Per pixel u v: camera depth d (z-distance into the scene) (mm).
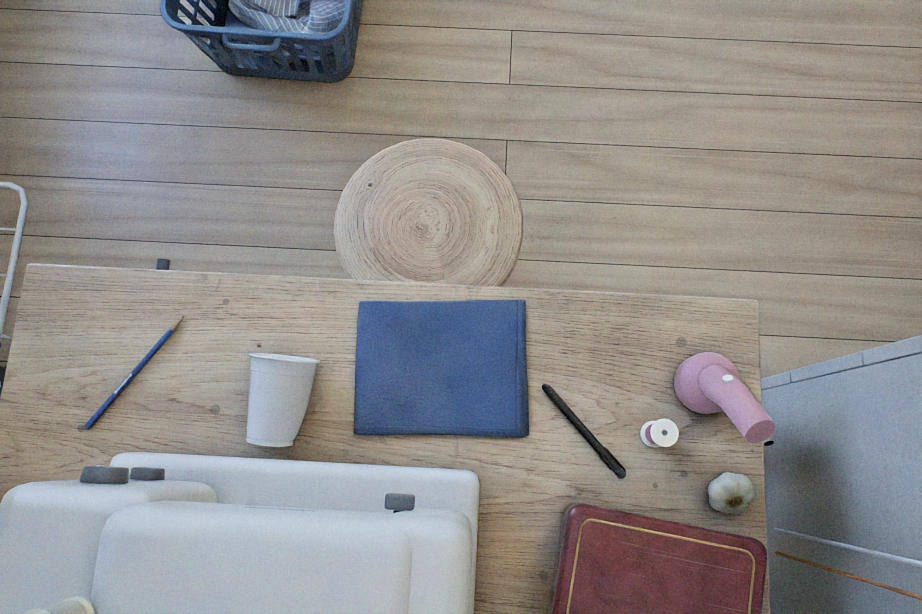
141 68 1779
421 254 1188
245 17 1676
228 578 540
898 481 792
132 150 1730
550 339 866
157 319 876
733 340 864
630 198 1692
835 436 935
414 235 1195
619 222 1679
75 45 1795
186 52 1788
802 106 1741
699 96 1749
